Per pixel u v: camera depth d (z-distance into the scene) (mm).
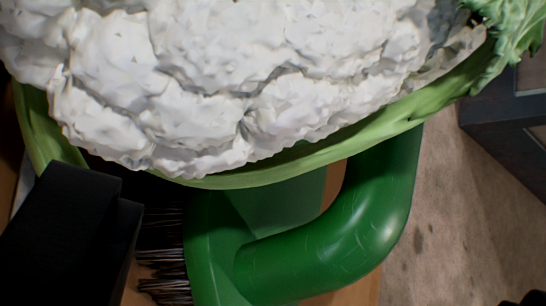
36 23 233
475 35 292
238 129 262
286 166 298
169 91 235
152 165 272
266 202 380
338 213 349
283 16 225
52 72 251
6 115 339
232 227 363
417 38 249
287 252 352
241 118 251
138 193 385
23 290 61
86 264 69
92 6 231
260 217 376
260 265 356
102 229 74
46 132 302
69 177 78
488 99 2490
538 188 2795
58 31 238
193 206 358
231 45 224
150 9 225
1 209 334
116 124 244
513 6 242
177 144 249
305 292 361
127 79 231
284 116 243
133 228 76
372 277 509
